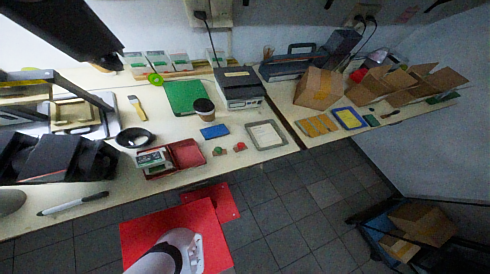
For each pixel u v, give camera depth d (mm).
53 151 234
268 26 549
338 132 580
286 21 552
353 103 677
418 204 1170
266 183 1277
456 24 739
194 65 535
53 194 316
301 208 1226
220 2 414
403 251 979
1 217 284
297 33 620
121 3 368
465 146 890
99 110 399
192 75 542
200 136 434
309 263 1057
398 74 609
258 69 681
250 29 539
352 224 1151
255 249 1045
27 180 208
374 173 1504
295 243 1101
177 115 452
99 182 340
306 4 514
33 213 297
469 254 1108
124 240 429
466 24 715
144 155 326
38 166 219
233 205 1143
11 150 216
